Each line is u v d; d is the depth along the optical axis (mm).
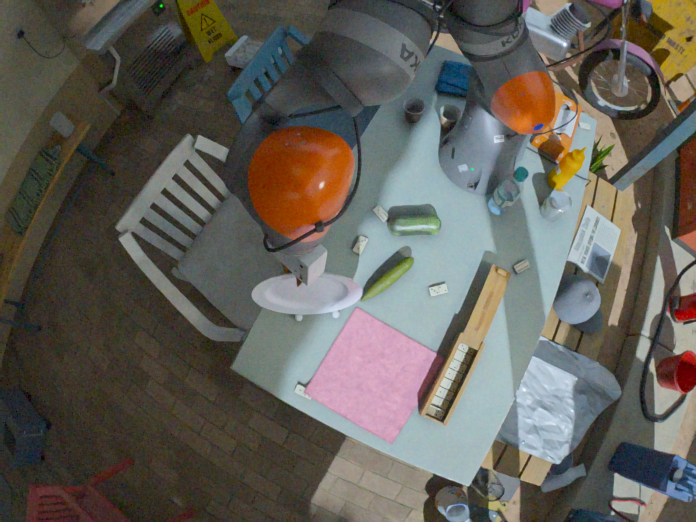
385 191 1019
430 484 1441
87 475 1400
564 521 1201
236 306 1260
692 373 1236
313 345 908
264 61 1200
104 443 1472
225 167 408
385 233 986
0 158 1230
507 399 856
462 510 1306
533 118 635
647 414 1307
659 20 1631
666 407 1328
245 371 891
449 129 1075
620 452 1248
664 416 1309
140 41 1555
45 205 1750
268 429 1528
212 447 1497
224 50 2188
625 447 1237
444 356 893
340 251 974
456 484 1435
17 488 1280
